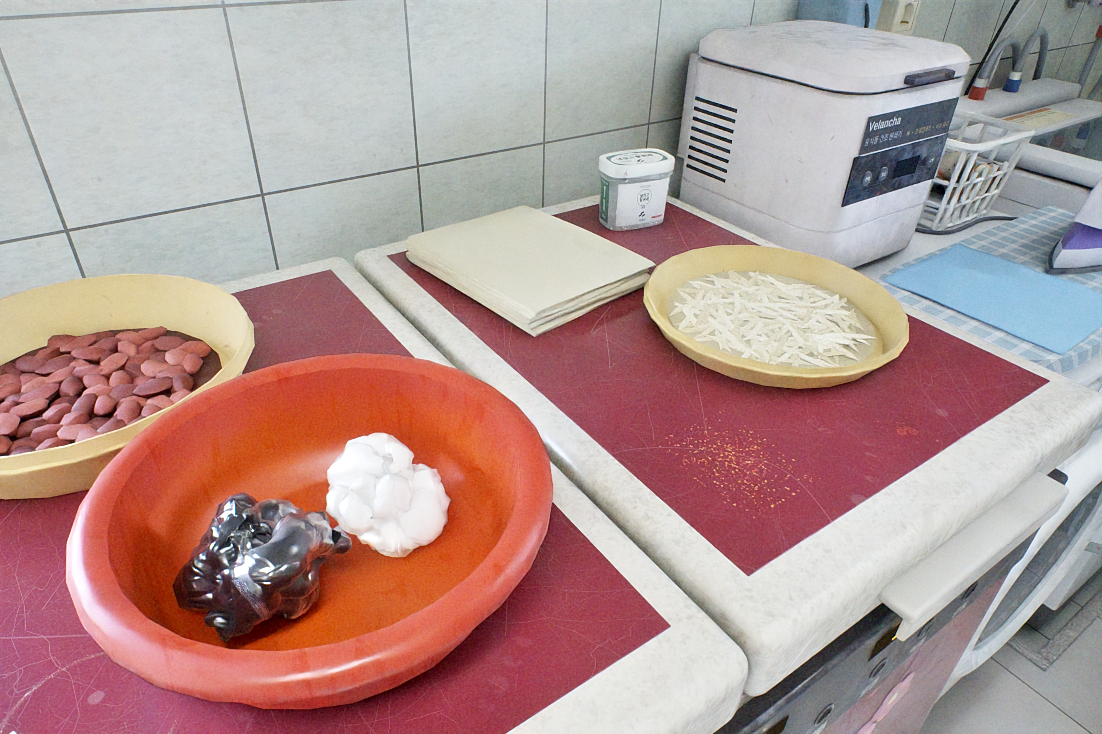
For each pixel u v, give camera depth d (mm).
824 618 444
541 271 743
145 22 699
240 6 739
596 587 445
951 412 604
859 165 899
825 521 496
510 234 816
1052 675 1458
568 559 463
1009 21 1599
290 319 703
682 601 439
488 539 461
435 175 959
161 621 393
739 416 592
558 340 683
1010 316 861
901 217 1023
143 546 409
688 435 570
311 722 369
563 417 586
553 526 486
